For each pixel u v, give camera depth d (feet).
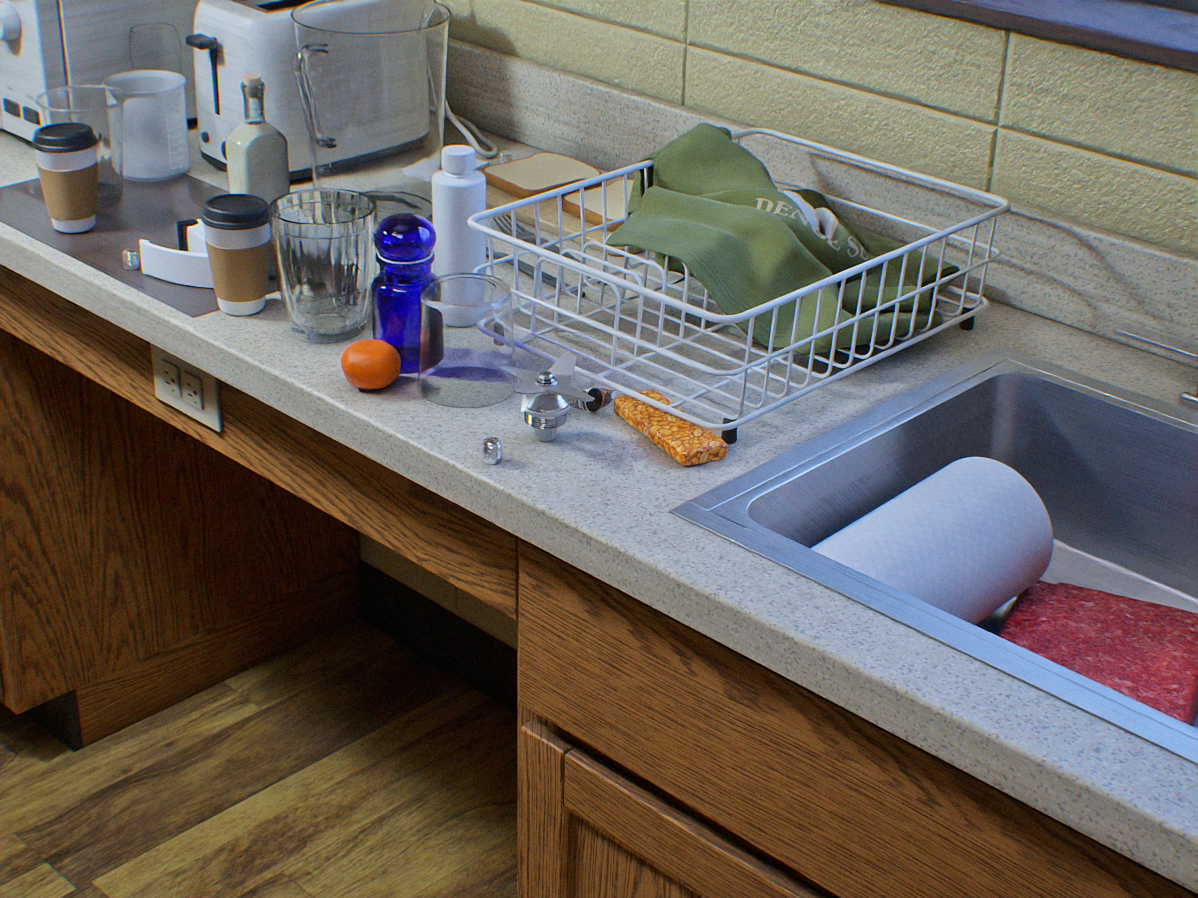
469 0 7.430
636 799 4.985
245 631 8.922
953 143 6.000
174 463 8.255
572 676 5.009
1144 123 5.496
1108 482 5.408
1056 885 4.007
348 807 8.091
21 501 7.732
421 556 5.465
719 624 4.377
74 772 8.272
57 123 6.347
